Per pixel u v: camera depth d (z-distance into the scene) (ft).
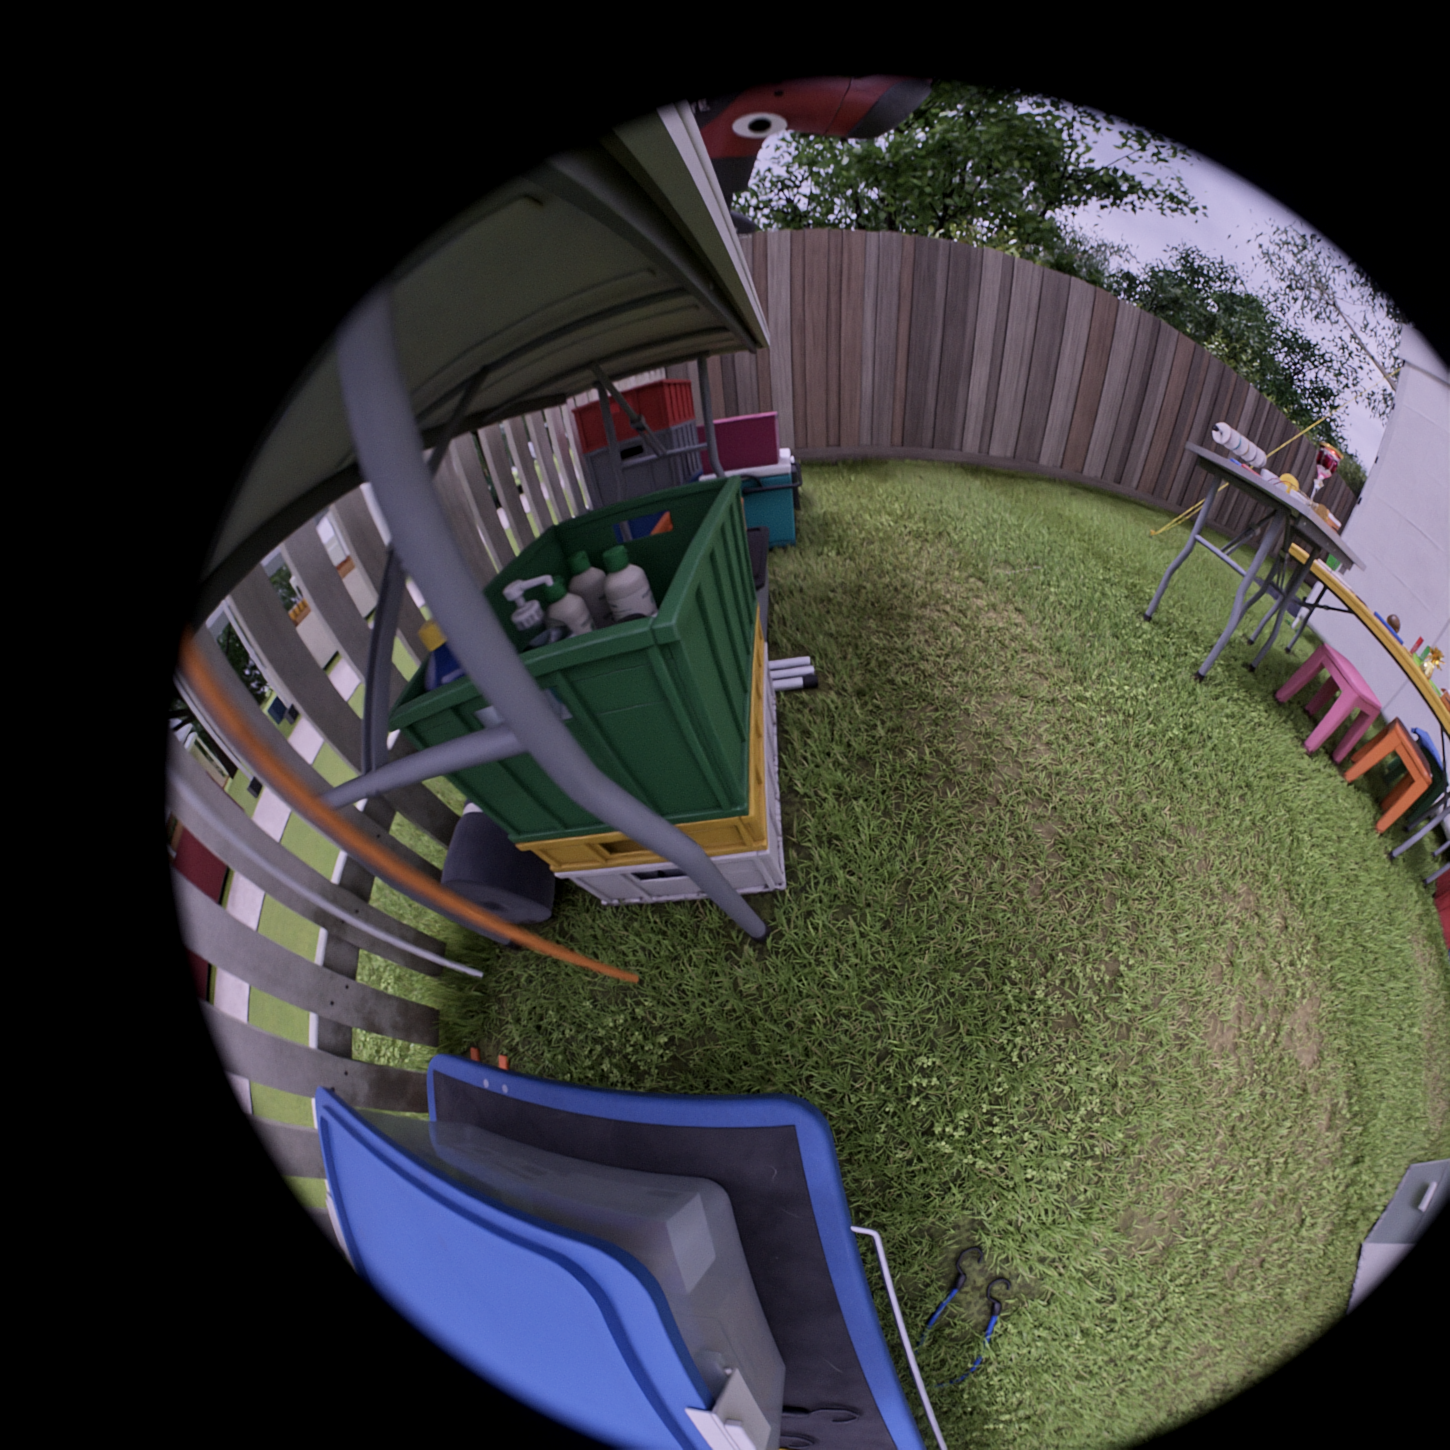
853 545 3.963
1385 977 1.157
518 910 1.391
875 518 4.539
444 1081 0.584
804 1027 1.400
